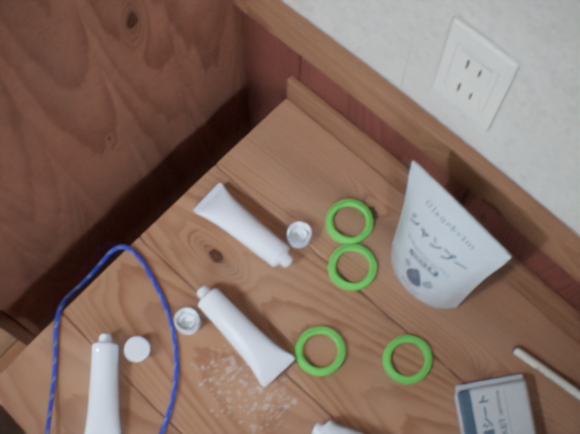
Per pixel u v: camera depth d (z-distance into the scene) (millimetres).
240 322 867
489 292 903
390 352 874
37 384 870
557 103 627
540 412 851
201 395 865
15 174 791
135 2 751
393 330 889
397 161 916
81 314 900
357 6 749
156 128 975
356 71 816
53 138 804
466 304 899
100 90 813
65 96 769
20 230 877
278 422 853
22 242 899
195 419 856
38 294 1027
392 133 880
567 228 751
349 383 868
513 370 869
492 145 754
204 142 1122
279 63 965
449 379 868
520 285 891
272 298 905
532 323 889
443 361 875
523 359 868
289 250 926
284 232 934
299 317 896
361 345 884
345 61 821
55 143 814
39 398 864
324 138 978
